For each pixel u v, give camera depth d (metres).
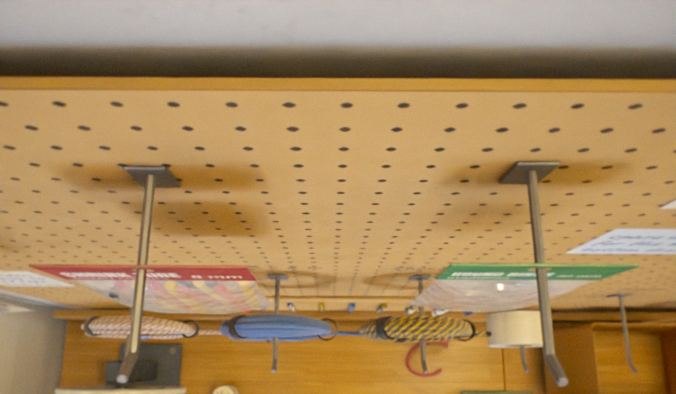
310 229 0.457
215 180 0.336
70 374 1.238
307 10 0.207
